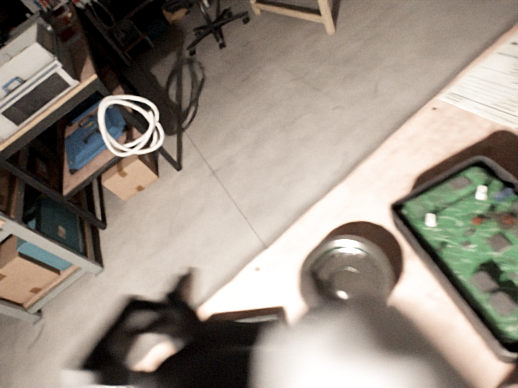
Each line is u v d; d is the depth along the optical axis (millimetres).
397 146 572
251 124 2194
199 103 2662
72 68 1832
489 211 397
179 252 1796
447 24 1941
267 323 160
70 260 1837
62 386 1606
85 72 1725
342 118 1859
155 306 176
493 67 581
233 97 2491
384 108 1767
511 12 1775
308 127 1937
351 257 489
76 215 2169
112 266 1965
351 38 2281
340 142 1760
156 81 3306
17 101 1585
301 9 2864
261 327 155
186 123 2566
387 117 1720
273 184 1791
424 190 462
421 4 2164
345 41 2291
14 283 1821
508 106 523
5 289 1816
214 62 2986
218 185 1980
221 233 1746
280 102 2199
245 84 2527
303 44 2507
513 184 412
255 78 2516
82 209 2077
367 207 529
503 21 1762
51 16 3492
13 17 4711
